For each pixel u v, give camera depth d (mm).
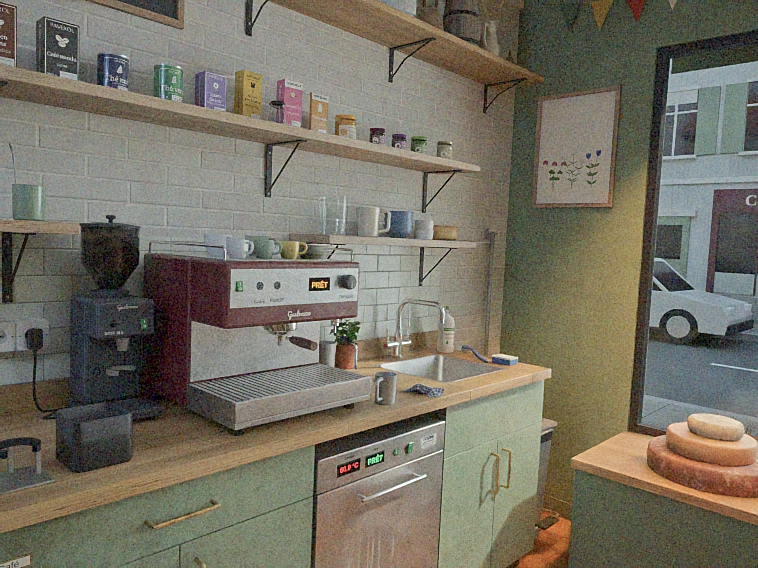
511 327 3371
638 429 2914
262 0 2100
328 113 2361
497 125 3222
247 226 2133
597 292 3019
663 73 2793
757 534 2071
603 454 2586
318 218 2369
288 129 1931
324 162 2367
